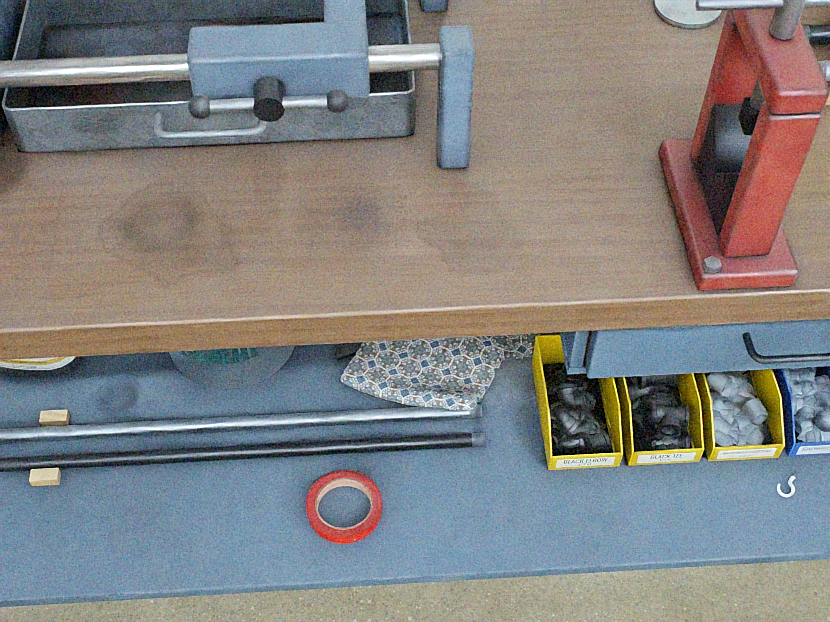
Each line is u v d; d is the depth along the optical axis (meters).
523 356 1.745
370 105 1.093
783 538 1.558
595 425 1.647
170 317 0.990
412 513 1.583
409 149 1.121
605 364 1.134
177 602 1.733
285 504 1.592
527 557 1.541
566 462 1.610
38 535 1.562
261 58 0.976
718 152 1.013
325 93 1.010
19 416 1.684
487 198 1.079
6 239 1.047
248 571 1.528
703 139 1.048
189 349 1.018
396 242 1.044
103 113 1.080
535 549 1.548
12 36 1.169
